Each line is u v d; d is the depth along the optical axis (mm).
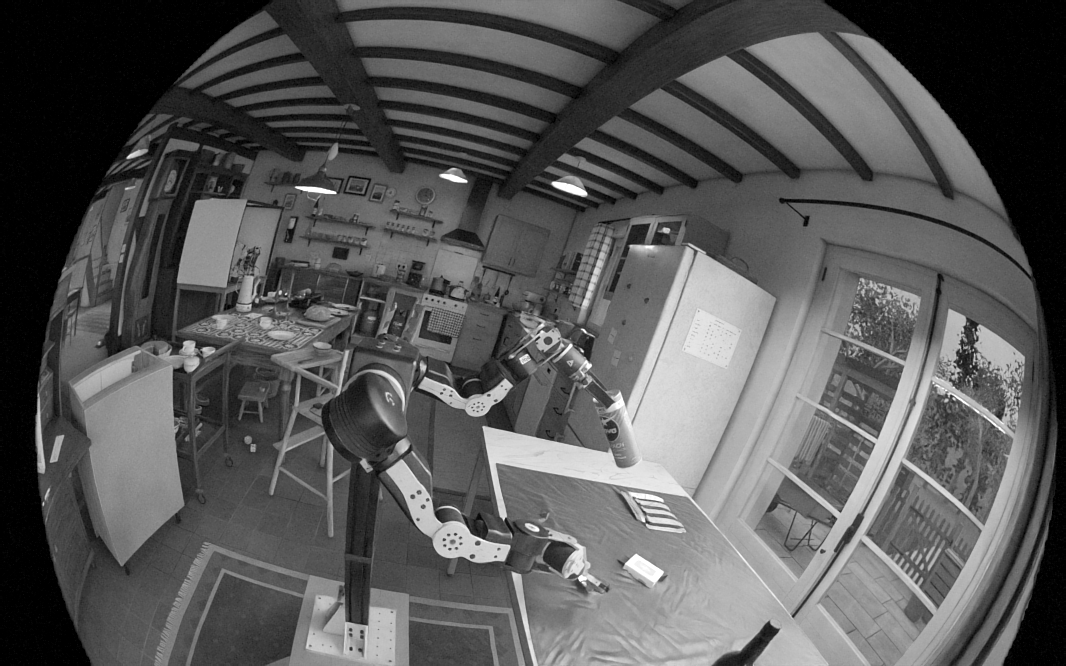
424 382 826
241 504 1668
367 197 4547
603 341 2161
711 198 2368
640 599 931
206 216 2321
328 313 2472
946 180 520
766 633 495
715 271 1612
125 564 802
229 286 2838
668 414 1865
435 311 4887
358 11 714
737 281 1654
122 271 1656
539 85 1625
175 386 2265
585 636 766
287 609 1281
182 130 1366
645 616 874
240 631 1052
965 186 399
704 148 1915
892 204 982
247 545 1462
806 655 826
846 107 716
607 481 1530
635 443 945
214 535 1387
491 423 3917
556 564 688
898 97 339
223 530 1449
